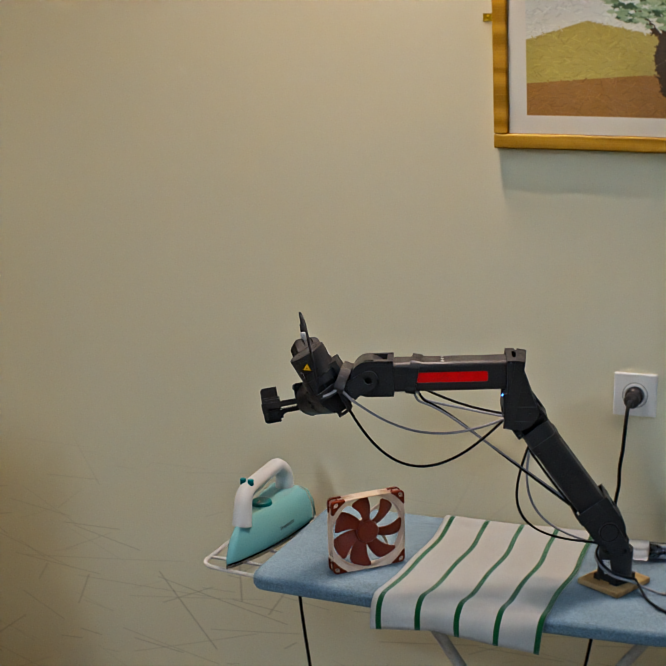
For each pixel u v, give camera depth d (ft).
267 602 8.818
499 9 7.062
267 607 8.829
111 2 8.182
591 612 6.321
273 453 8.493
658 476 7.415
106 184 8.535
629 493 7.517
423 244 7.691
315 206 7.928
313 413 6.670
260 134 7.965
